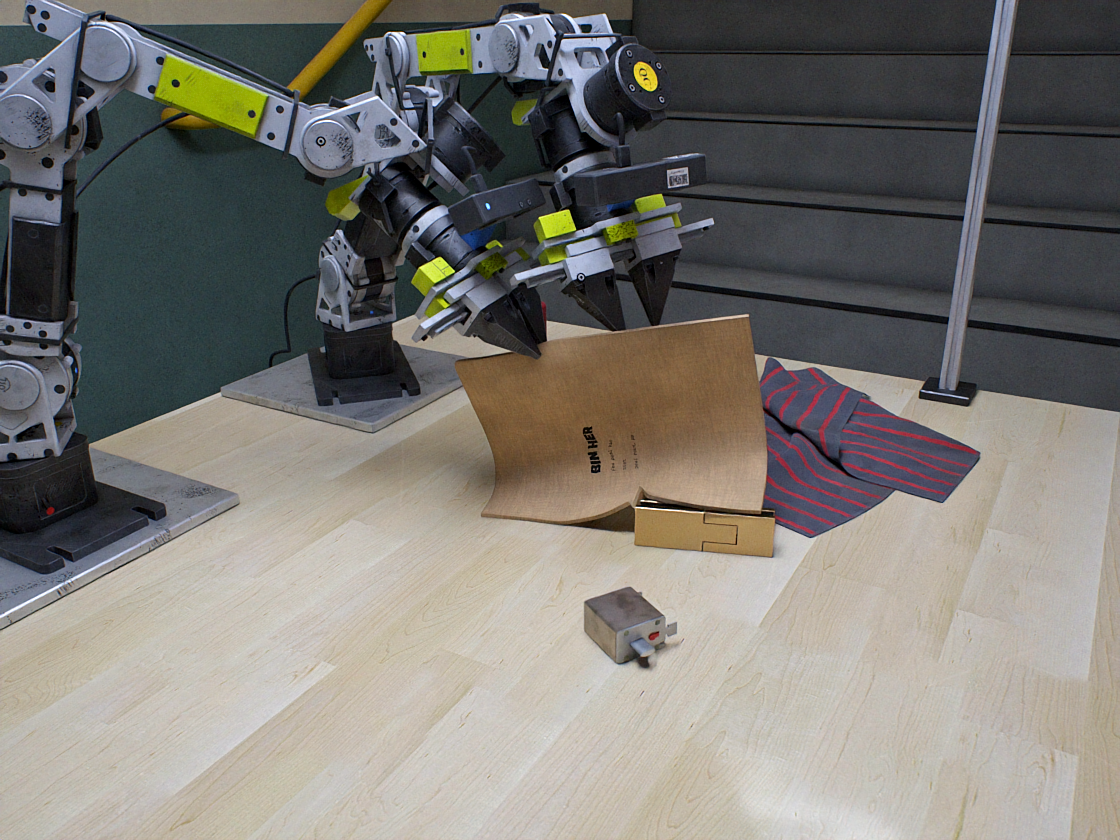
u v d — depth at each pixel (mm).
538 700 694
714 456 922
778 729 664
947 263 2352
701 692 701
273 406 1219
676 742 653
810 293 2370
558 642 758
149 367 1968
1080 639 757
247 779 625
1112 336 2030
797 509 957
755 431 908
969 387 1236
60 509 904
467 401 1240
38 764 641
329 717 679
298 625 783
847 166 2672
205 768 635
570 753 644
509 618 789
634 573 851
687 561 869
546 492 971
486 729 666
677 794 609
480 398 943
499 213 835
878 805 600
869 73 2828
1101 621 779
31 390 851
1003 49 1079
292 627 781
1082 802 602
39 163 798
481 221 812
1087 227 2202
